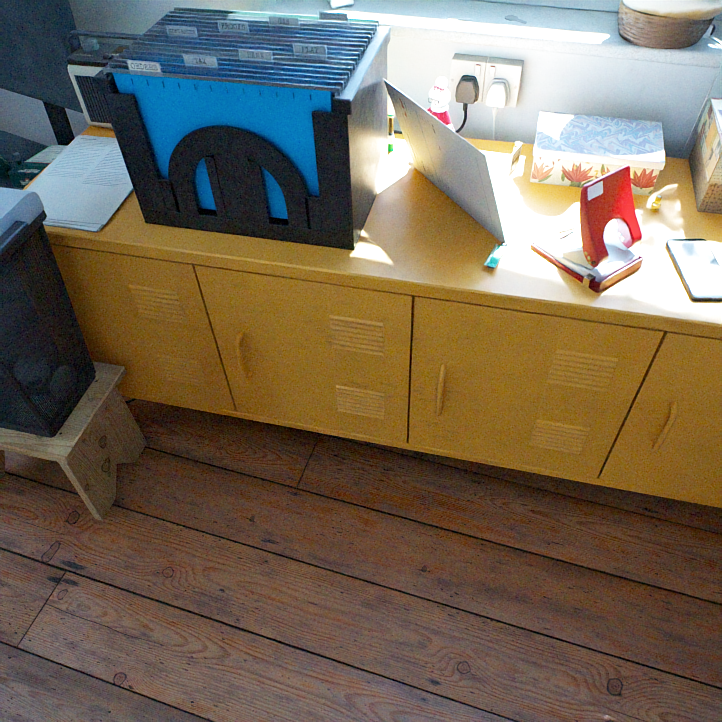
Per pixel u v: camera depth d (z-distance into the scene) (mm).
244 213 1098
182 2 1432
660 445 1139
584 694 1178
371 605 1300
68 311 1221
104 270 1204
